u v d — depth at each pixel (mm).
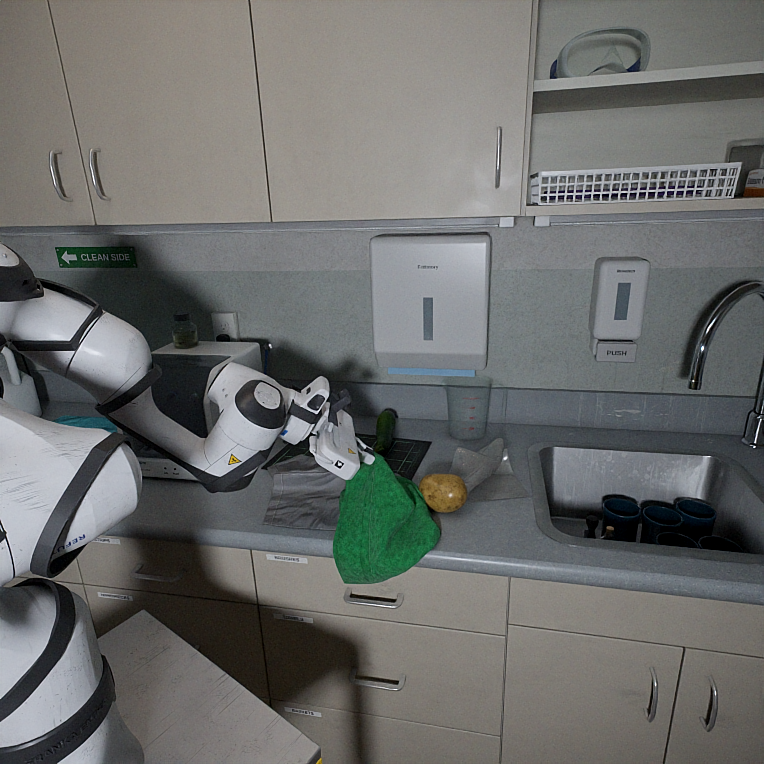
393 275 1275
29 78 1084
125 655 734
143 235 1510
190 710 652
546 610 953
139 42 1020
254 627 1108
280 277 1471
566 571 894
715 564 890
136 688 684
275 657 1124
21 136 1129
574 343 1374
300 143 1022
